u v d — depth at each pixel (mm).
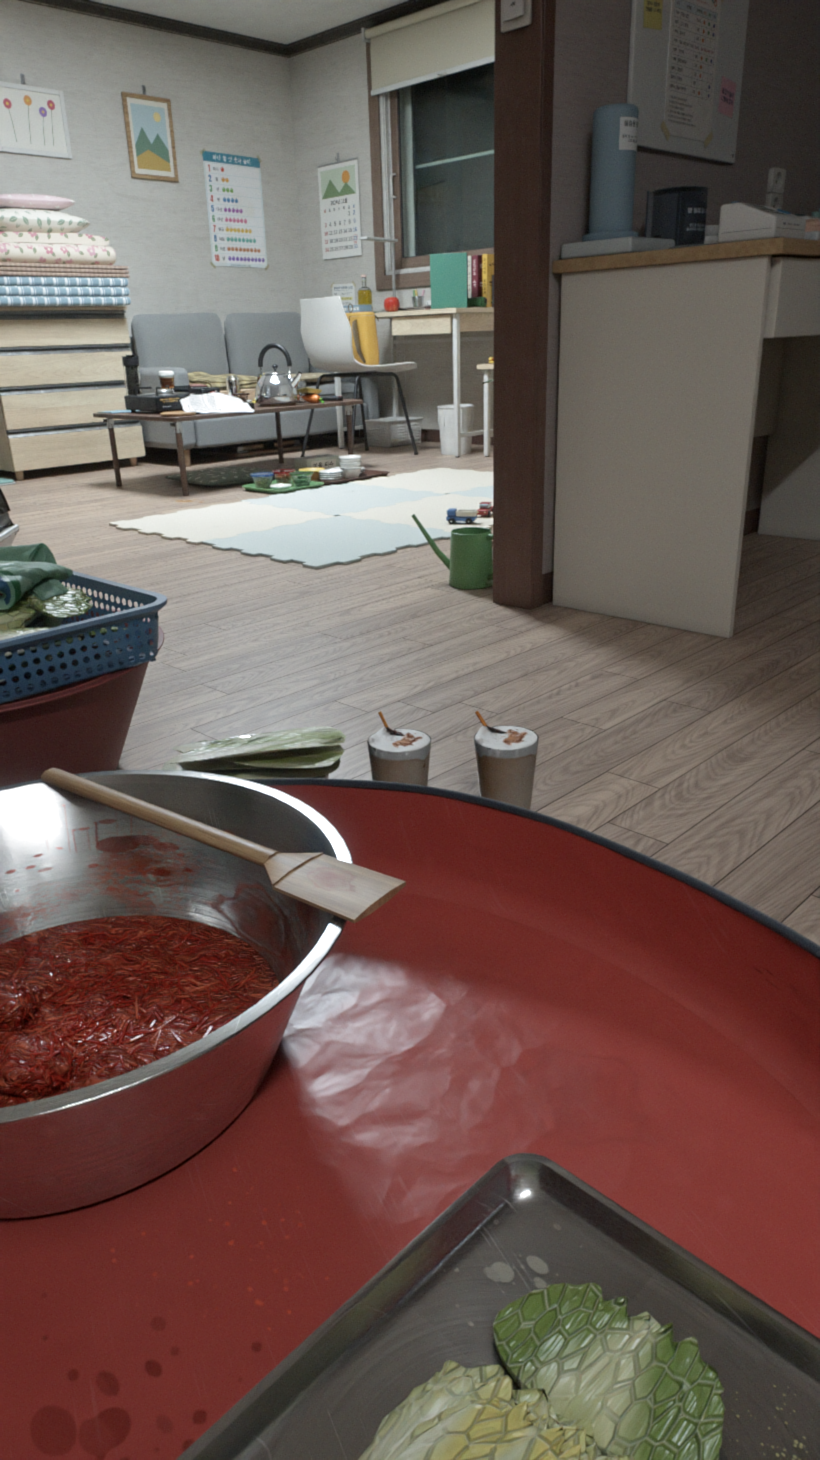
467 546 2419
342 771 1449
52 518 3729
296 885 801
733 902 860
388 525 3287
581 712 1639
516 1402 556
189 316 5453
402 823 1115
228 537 3187
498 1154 759
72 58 4985
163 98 5345
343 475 4413
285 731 1306
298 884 802
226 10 5140
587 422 2079
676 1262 643
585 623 2137
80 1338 631
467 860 1095
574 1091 819
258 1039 719
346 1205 719
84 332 4854
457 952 1008
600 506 2118
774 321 1767
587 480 2122
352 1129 788
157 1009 887
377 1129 787
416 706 1693
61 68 4959
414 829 1111
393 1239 691
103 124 5173
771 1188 721
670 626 2083
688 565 2010
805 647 1923
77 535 3370
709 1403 550
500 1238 685
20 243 4501
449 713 1656
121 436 5130
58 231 4716
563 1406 561
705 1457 522
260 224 5986
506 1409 545
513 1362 591
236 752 1233
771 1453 550
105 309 4898
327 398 4648
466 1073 843
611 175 1930
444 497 3814
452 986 956
